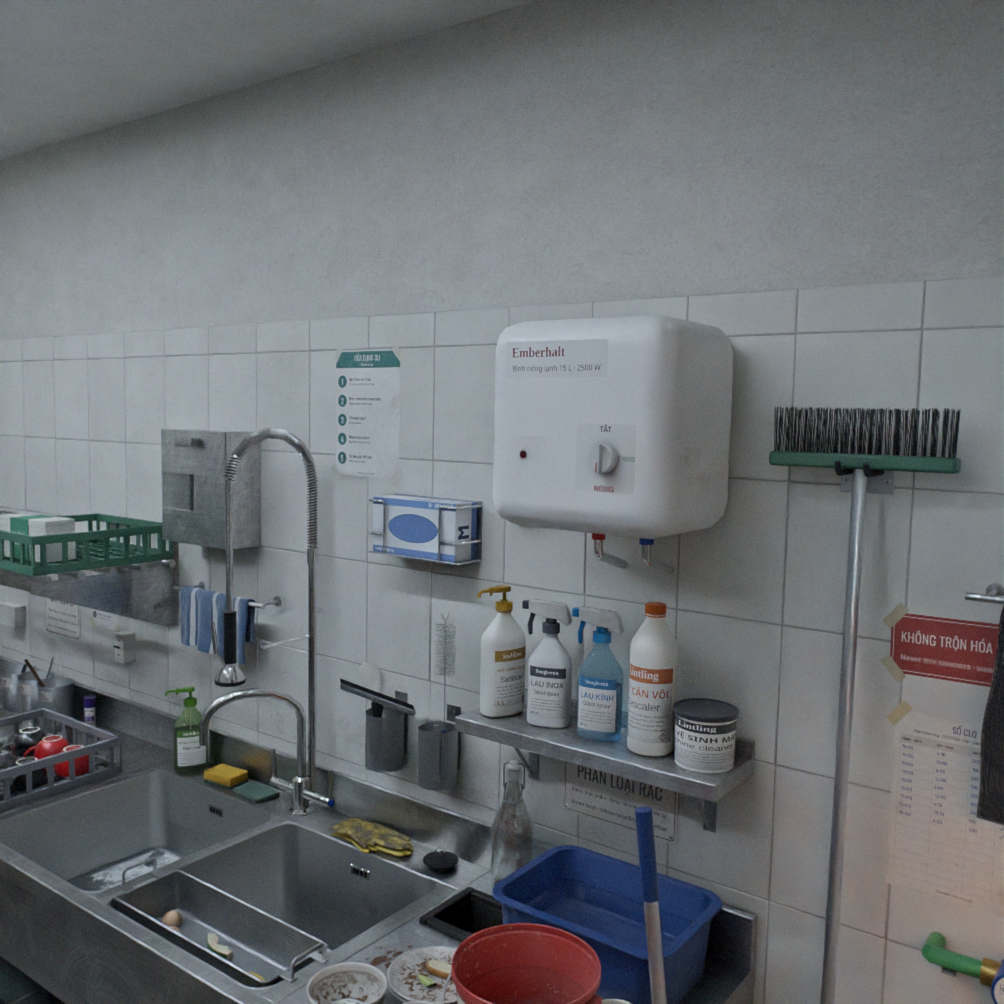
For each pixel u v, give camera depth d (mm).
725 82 1657
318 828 2261
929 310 1482
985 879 1482
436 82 2043
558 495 1573
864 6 1512
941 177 1460
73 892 1939
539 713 1840
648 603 1707
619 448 1498
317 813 2345
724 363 1596
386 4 1910
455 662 2111
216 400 2564
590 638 1895
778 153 1609
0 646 3392
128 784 2535
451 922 1902
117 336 2828
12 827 2288
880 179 1514
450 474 2086
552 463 1576
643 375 1466
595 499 1530
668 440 1470
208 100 2507
